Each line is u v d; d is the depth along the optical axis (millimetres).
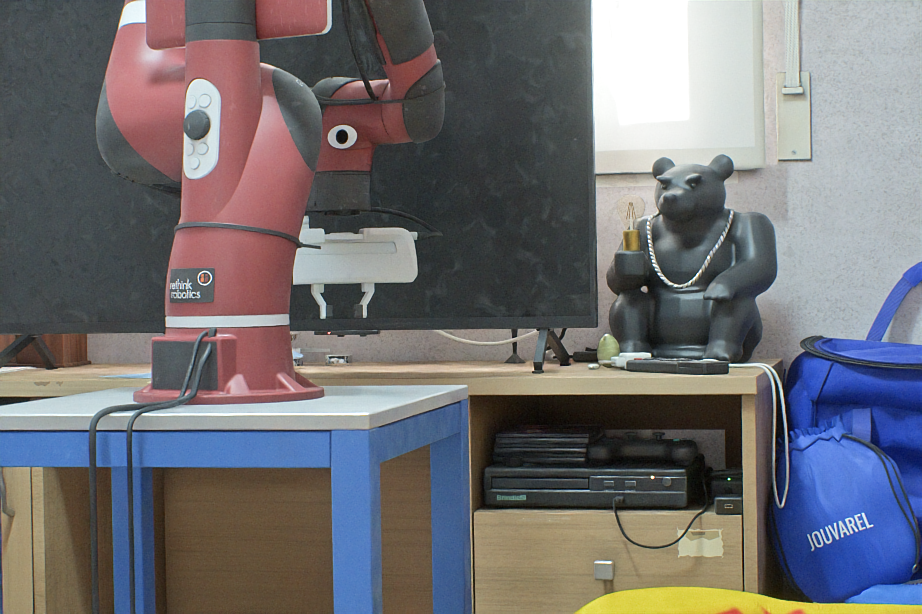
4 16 3030
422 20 2463
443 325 2881
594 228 2829
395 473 3188
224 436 1914
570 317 2838
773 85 3111
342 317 2916
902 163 3068
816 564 2704
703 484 2718
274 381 2106
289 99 2163
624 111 3068
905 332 3072
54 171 3017
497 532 2677
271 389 2102
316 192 2591
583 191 2830
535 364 2747
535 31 2841
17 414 1958
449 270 2877
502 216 2858
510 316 2858
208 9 2109
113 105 2260
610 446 2703
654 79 3068
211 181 2099
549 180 2841
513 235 2854
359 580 1886
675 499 2658
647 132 3069
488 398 2797
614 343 2859
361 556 1885
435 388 2280
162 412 1945
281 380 2105
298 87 2187
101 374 2941
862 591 2681
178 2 2198
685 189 2905
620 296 2952
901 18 3064
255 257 2095
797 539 2709
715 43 3054
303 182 2140
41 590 2832
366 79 2492
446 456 2305
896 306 3041
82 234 3008
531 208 2847
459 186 2871
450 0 2869
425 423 2124
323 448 1893
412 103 2497
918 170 3062
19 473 2837
